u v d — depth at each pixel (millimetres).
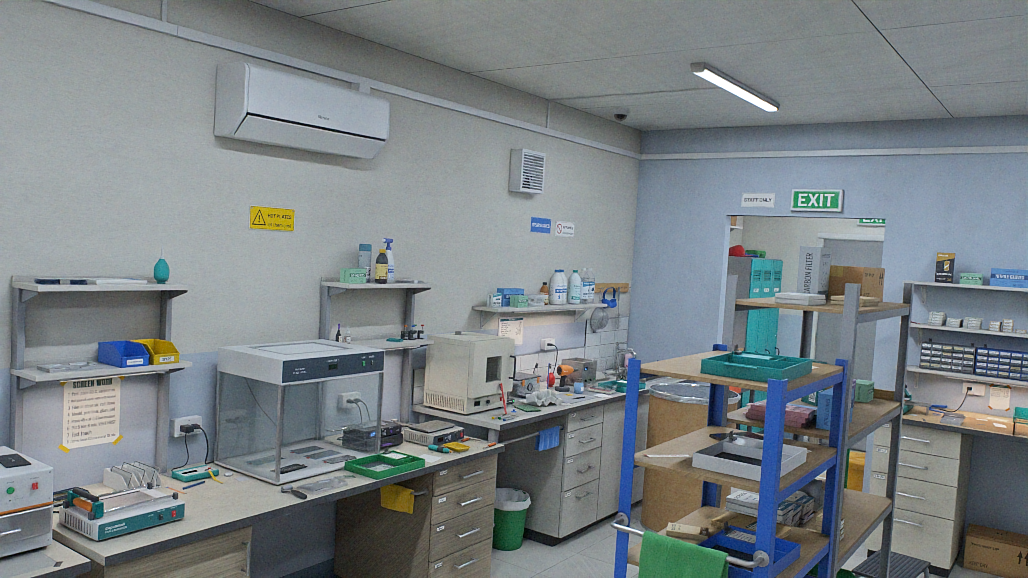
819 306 2482
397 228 4250
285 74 3370
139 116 3072
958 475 4568
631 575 4418
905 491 4714
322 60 3757
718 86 4574
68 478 2967
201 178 3304
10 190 2730
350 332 4040
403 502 3648
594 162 5829
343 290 3774
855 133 5433
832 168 5524
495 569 4391
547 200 5376
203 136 3296
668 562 1923
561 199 5514
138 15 3011
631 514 5452
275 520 3755
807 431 2442
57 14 2805
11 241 2746
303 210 3739
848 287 2349
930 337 5181
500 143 4909
